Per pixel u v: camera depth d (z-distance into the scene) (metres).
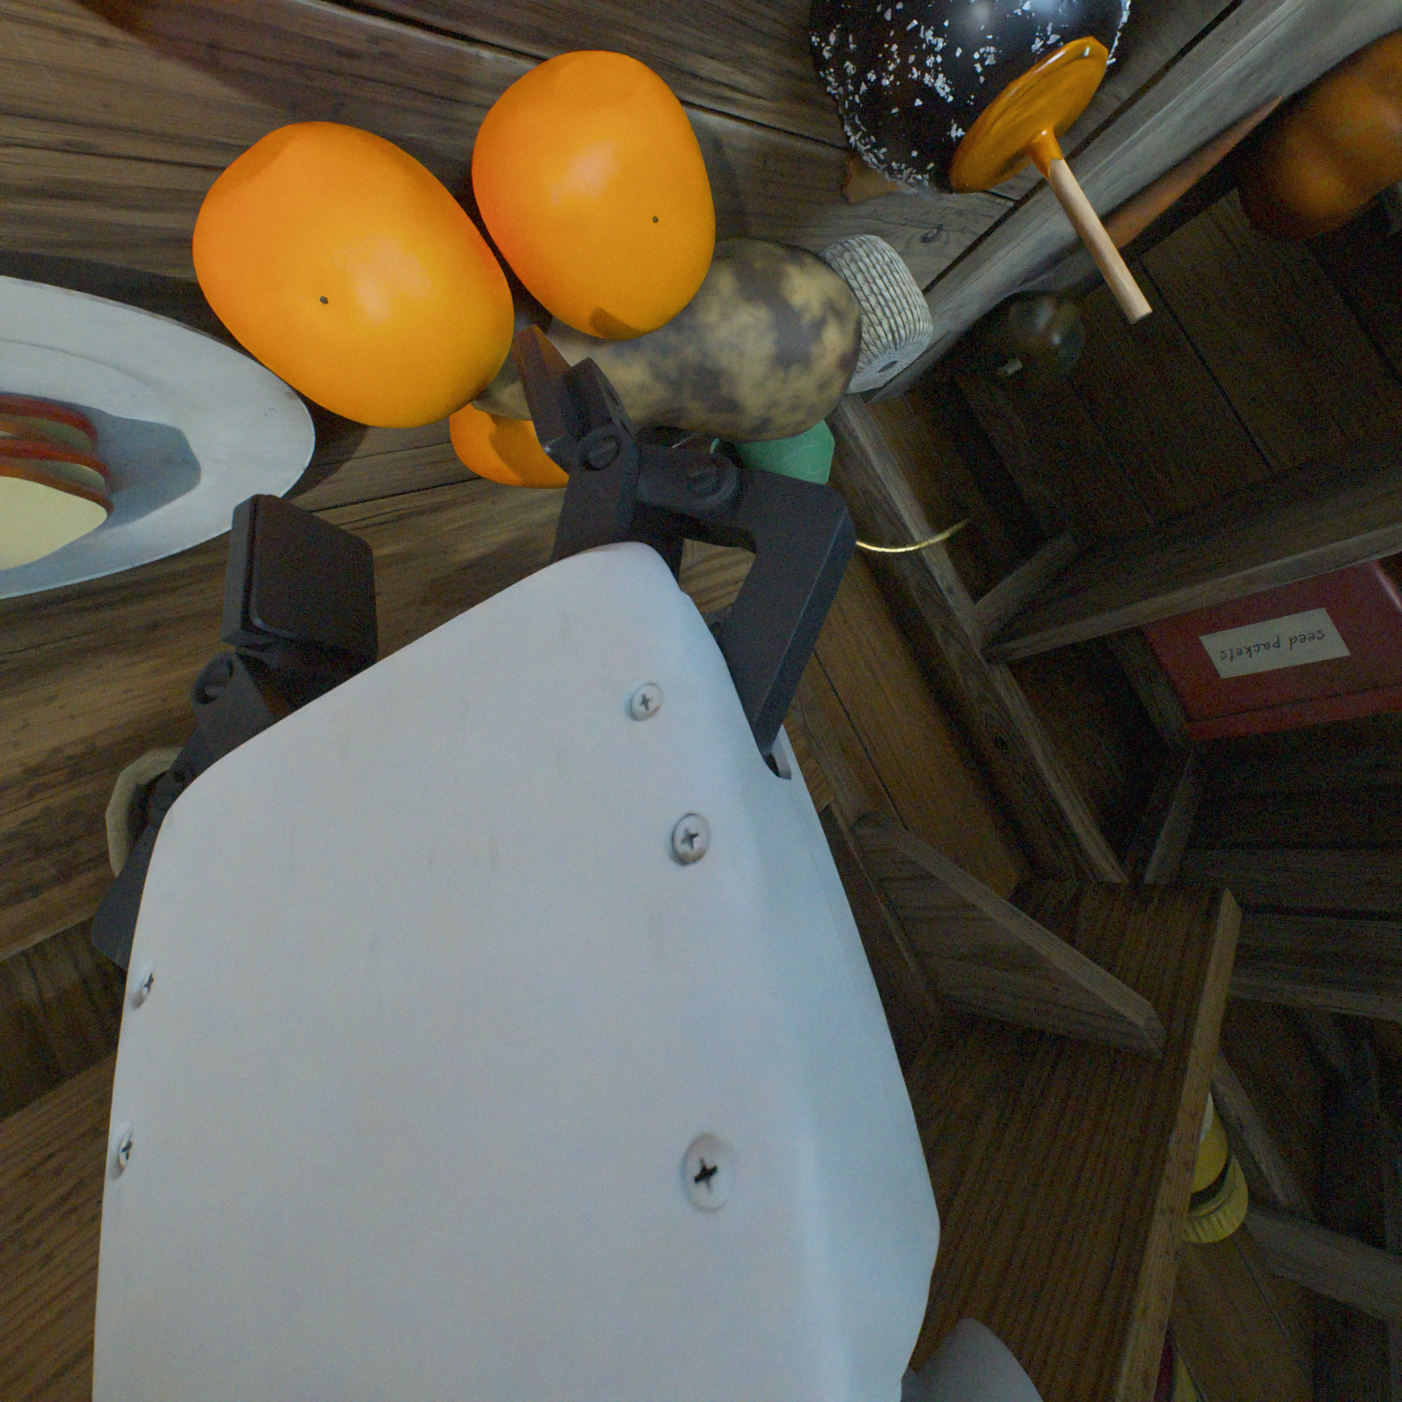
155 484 0.238
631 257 0.170
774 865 0.071
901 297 0.330
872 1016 0.076
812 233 0.321
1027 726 0.582
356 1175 0.060
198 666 0.275
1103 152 0.405
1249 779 0.728
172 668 0.270
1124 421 0.829
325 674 0.130
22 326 0.150
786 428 0.287
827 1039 0.063
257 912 0.079
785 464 0.465
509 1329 0.052
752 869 0.068
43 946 0.266
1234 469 0.759
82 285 0.164
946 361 0.719
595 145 0.153
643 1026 0.060
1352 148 0.432
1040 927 0.386
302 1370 0.055
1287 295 0.680
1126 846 0.782
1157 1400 0.293
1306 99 0.448
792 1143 0.055
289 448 0.243
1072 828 0.565
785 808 0.082
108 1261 0.068
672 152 0.166
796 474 0.471
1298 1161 0.734
